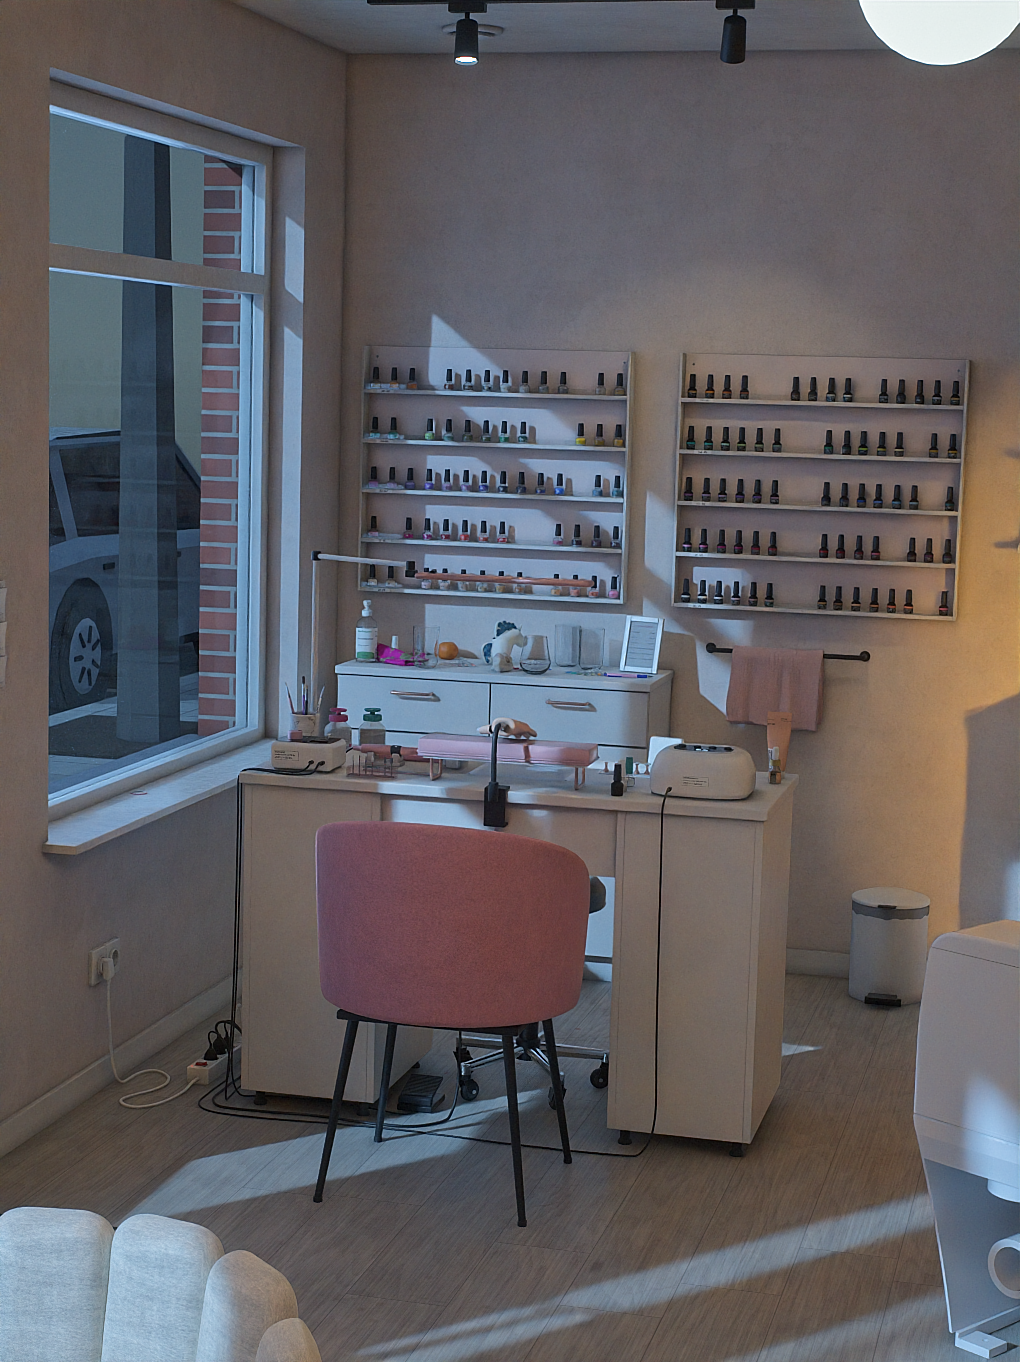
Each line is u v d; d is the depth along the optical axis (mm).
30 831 5005
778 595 6582
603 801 5014
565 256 6626
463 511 6785
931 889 6576
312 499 6646
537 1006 4609
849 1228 4654
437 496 6799
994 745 6484
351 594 6907
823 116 6400
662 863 5013
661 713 6562
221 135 6072
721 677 6656
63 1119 5199
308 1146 5061
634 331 6601
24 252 4819
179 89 5550
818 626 6568
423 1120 5262
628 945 5054
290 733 5285
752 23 5953
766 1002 5158
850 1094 5547
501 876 4519
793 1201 4801
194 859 5931
